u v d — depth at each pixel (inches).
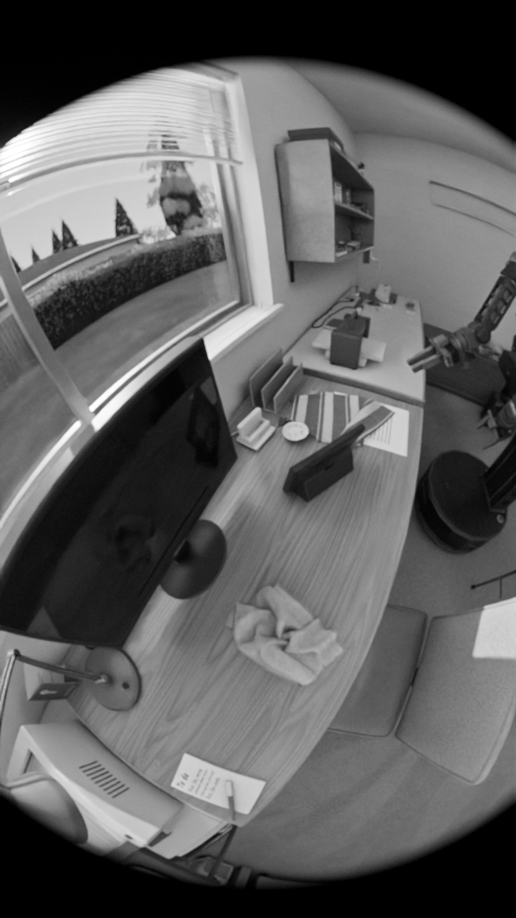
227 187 17.63
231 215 21.35
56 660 15.29
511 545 41.31
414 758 19.64
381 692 20.02
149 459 12.81
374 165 32.13
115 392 21.20
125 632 13.92
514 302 43.42
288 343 41.69
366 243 49.05
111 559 11.80
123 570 12.88
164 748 11.25
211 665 16.23
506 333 54.34
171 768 9.89
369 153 28.22
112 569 12.00
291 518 23.35
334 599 18.56
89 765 6.88
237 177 16.50
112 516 11.31
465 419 66.89
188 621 18.56
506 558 39.97
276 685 14.93
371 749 23.87
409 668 21.15
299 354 39.81
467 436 62.67
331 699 13.67
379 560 19.88
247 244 25.31
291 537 22.25
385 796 14.52
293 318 39.76
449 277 54.24
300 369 33.96
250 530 23.09
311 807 16.13
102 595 11.50
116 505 11.41
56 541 8.32
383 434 28.08
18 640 11.27
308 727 12.41
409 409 30.27
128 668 15.36
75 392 16.41
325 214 20.97
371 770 20.45
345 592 18.76
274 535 22.55
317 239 24.73
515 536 42.22
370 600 18.02
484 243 35.17
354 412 30.45
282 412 31.96
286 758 10.75
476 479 43.41
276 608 17.23
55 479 8.06
